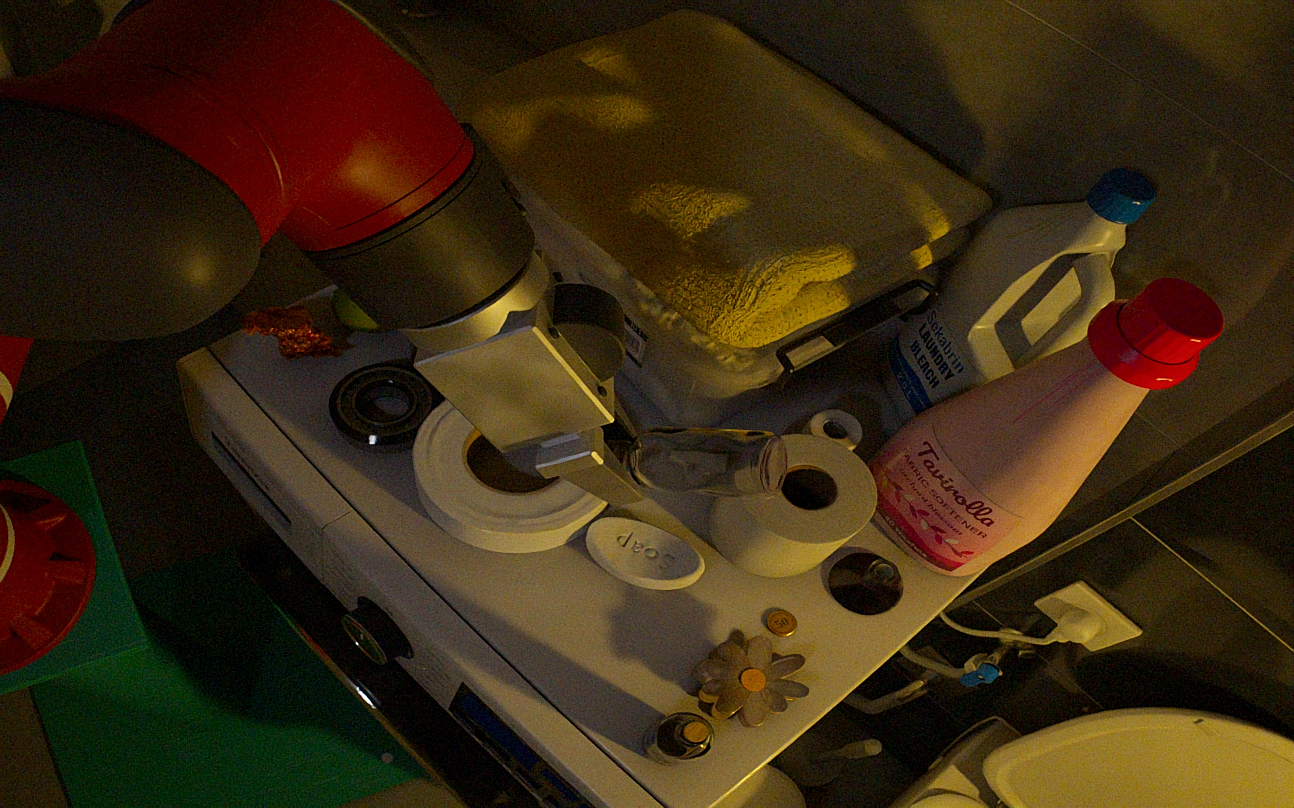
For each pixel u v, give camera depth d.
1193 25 0.568
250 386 0.782
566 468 0.432
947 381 0.772
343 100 0.286
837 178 0.711
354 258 0.341
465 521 0.686
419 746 0.794
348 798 1.312
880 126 0.737
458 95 1.072
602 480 0.457
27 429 1.587
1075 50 0.645
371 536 0.722
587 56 0.738
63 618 0.691
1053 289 0.694
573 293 0.417
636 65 0.752
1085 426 0.568
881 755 1.480
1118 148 0.673
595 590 0.724
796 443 0.714
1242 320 0.684
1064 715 1.023
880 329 0.920
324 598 0.845
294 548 0.831
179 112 0.217
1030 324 0.741
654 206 0.653
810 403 0.856
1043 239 0.644
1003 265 0.673
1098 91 0.654
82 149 0.195
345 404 0.762
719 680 0.668
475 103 0.712
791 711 0.688
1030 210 0.664
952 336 0.752
